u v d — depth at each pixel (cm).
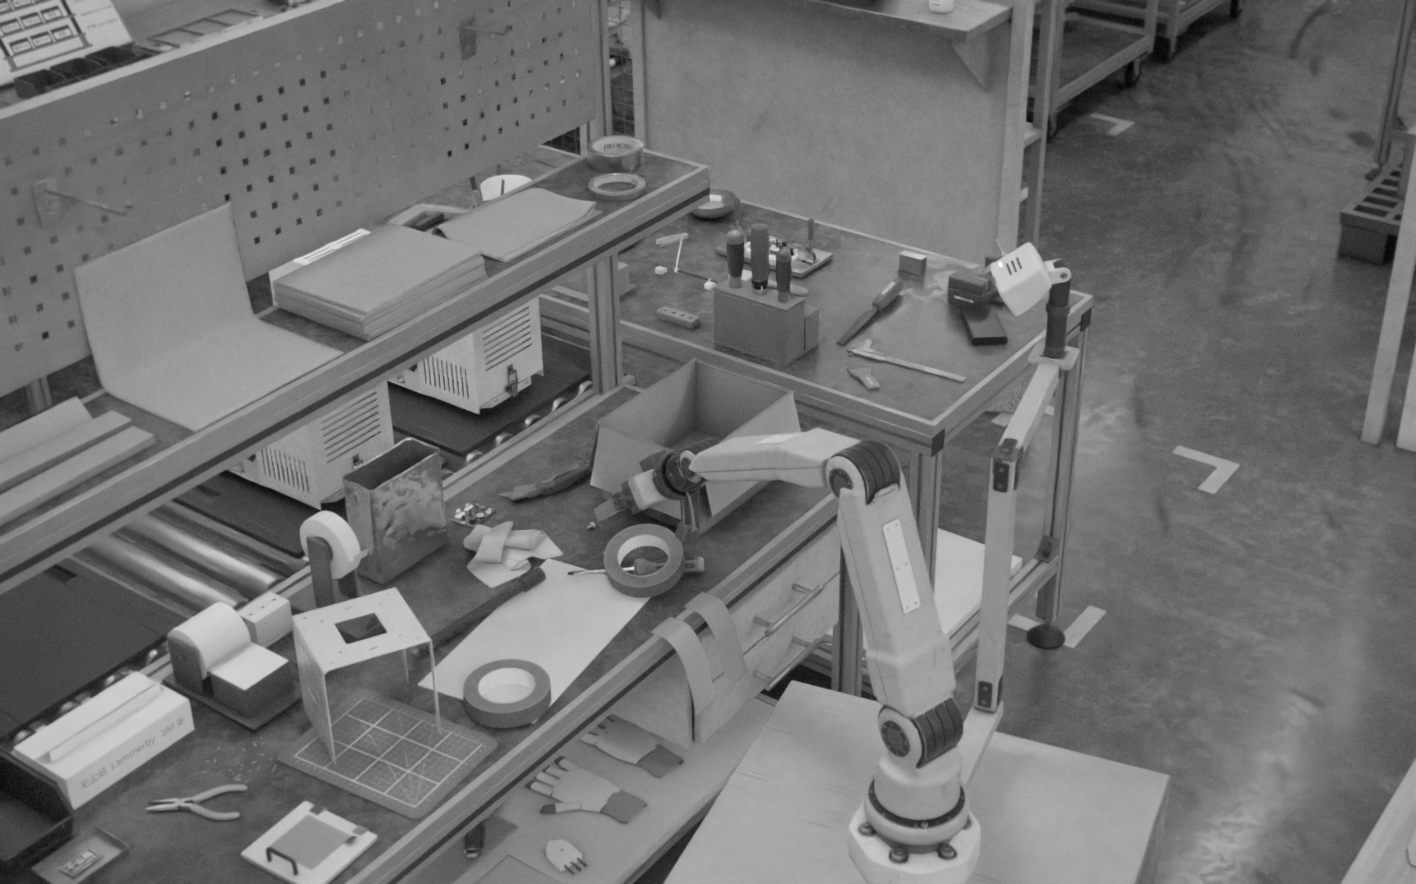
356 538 264.7
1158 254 559.1
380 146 266.9
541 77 291.8
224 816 234.6
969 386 323.3
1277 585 409.3
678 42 540.5
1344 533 427.0
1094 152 630.4
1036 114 505.4
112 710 246.4
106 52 495.8
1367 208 554.2
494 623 270.5
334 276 256.4
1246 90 681.7
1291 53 716.6
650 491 264.3
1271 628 395.6
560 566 283.1
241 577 285.2
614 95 682.9
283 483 296.8
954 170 502.5
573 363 346.5
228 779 241.8
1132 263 553.8
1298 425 469.9
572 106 300.2
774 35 519.2
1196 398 482.4
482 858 305.8
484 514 295.2
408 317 253.7
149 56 489.5
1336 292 535.6
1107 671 383.2
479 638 267.4
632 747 328.4
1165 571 414.3
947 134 499.1
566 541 289.5
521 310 327.7
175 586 283.1
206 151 241.1
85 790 237.6
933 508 322.9
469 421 321.9
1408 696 375.3
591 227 280.3
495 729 250.1
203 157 241.0
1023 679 381.2
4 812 236.0
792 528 292.1
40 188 221.7
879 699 236.0
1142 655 387.8
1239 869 333.1
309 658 241.7
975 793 259.8
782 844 251.3
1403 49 585.0
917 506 322.3
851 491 227.3
